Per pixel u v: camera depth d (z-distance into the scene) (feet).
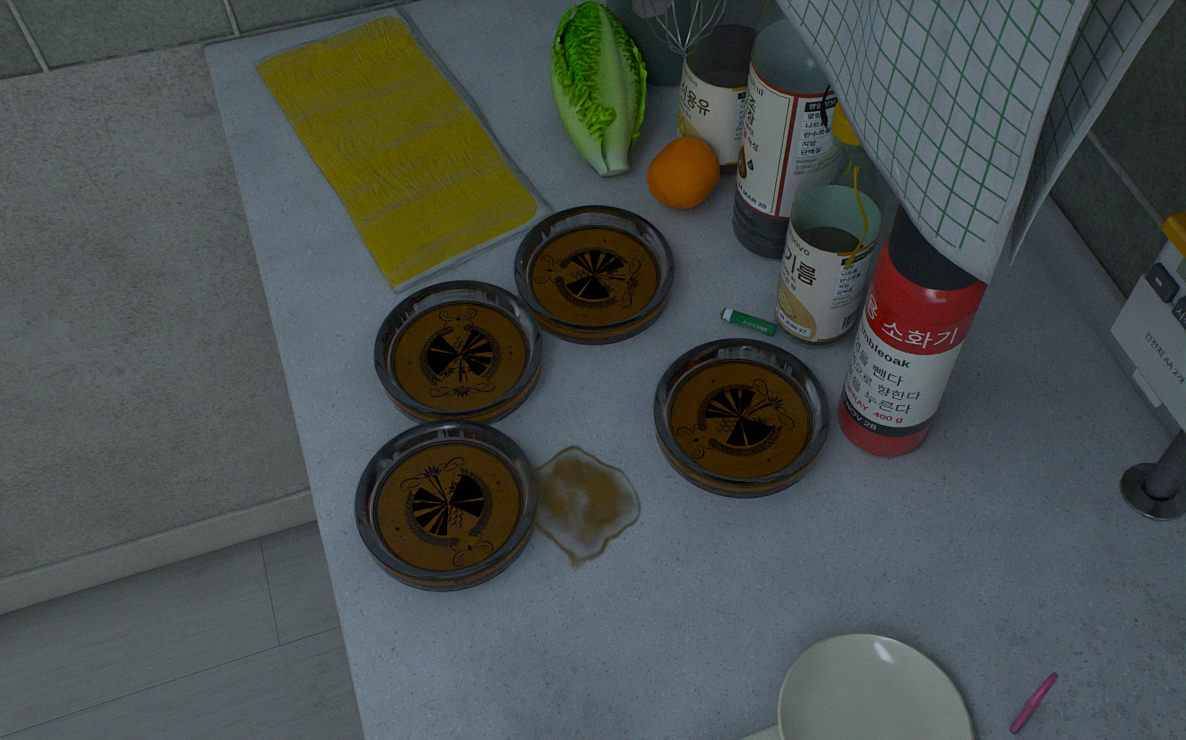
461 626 2.749
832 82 1.854
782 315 3.107
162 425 5.172
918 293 2.481
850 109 1.803
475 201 3.421
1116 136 2.941
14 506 5.297
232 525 5.877
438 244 3.334
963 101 1.517
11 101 3.778
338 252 3.349
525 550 2.848
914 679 2.639
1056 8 1.307
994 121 1.484
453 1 3.897
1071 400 3.048
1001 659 2.692
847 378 2.882
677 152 3.274
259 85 3.702
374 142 3.550
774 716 2.628
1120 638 2.717
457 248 3.326
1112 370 3.094
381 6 3.890
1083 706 2.637
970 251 1.634
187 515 5.743
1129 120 2.885
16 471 5.121
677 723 2.622
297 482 5.812
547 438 3.013
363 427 3.041
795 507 2.897
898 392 2.738
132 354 4.780
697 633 2.730
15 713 5.604
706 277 3.281
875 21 1.646
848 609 2.757
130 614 5.838
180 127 4.019
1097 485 2.919
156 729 5.541
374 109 3.622
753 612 2.755
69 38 3.672
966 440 2.990
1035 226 3.275
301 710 5.565
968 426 3.012
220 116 4.031
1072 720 2.621
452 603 2.780
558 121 3.608
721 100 3.247
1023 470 2.943
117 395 4.940
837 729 2.592
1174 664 2.686
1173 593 2.773
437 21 3.848
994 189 1.547
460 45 3.789
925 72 1.568
